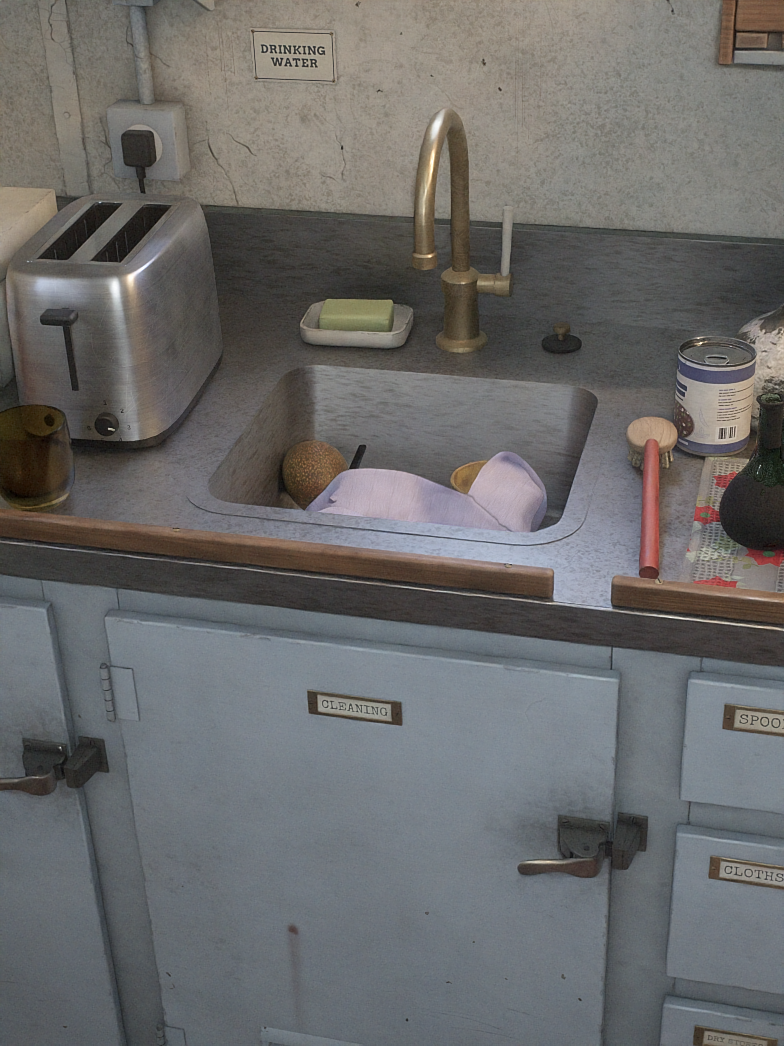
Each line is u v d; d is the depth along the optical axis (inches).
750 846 58.89
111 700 62.81
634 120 69.32
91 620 62.15
